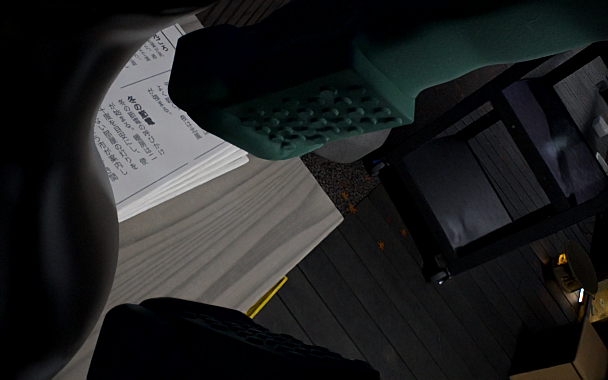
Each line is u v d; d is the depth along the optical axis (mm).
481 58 83
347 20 85
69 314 201
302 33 91
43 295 181
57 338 201
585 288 2890
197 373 78
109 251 221
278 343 79
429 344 1995
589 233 3613
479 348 2202
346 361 80
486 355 2205
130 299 375
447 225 2115
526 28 73
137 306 87
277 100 91
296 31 92
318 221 545
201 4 106
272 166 539
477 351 2178
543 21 71
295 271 1725
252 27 102
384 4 80
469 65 85
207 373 77
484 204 2418
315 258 1814
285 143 109
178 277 409
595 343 2219
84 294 205
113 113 407
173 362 81
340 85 84
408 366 1863
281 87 88
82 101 135
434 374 1933
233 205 480
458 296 2276
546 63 5295
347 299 1822
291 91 88
